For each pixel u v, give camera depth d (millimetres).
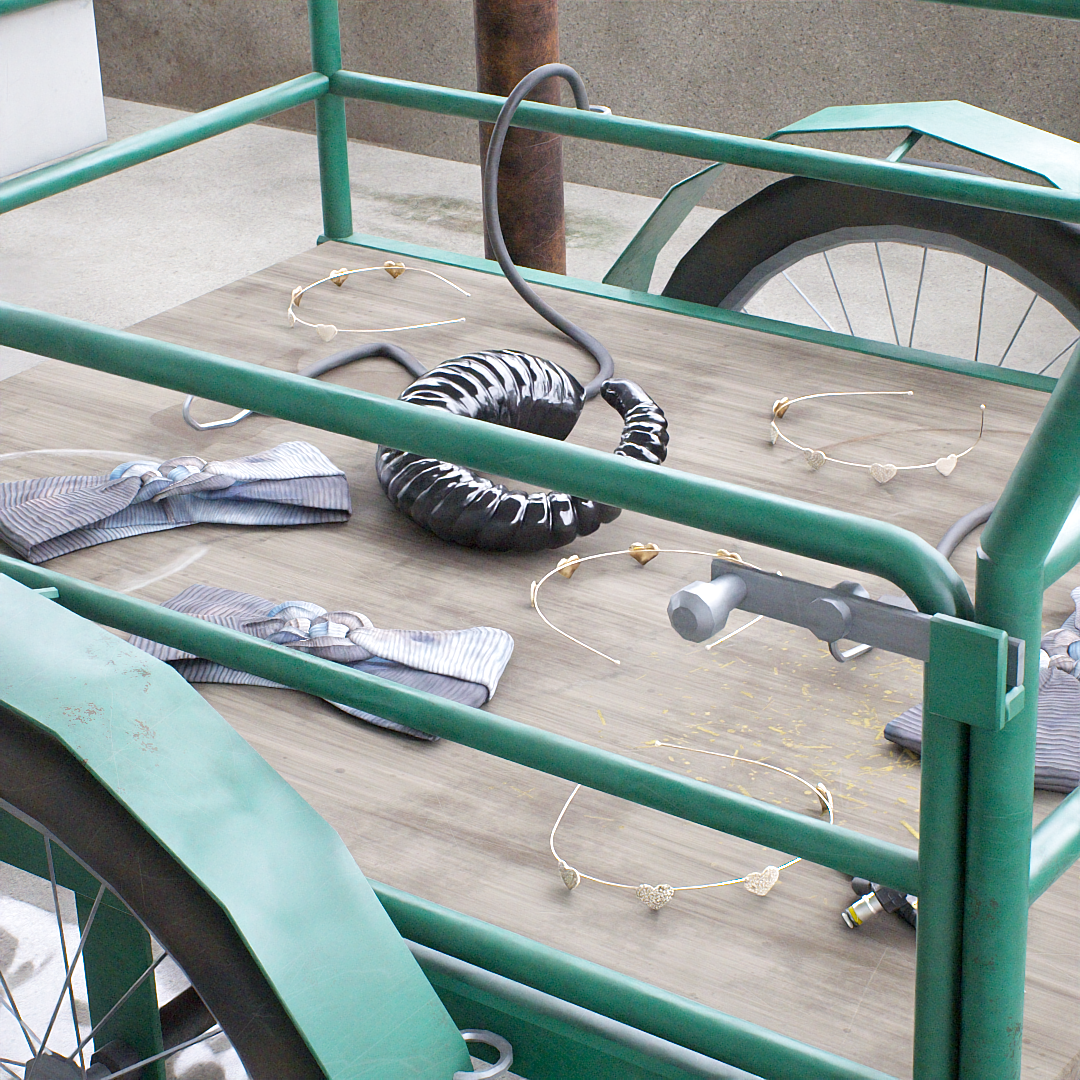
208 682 1529
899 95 3396
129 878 1225
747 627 1567
